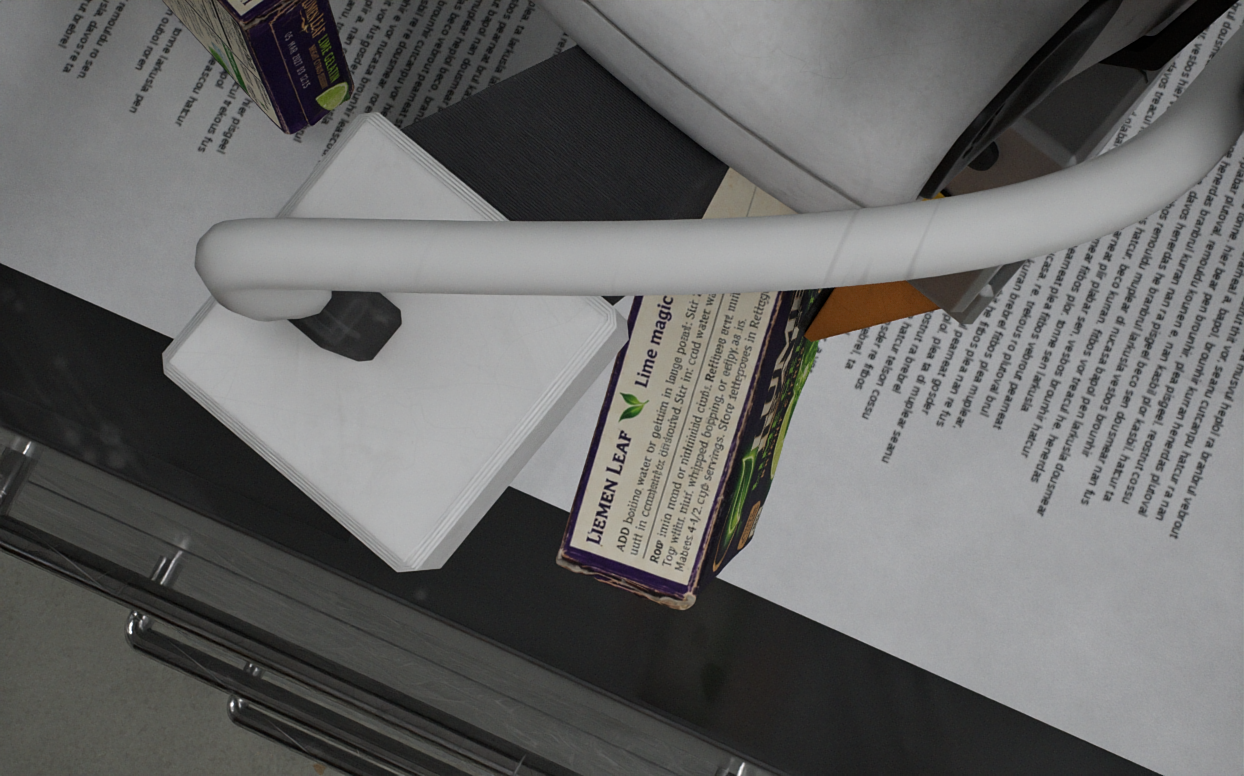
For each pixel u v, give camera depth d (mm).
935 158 228
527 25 639
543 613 587
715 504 376
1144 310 610
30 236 621
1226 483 595
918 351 607
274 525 596
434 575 591
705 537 377
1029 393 603
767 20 228
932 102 227
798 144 230
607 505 380
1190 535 591
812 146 229
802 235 159
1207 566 588
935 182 240
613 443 378
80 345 612
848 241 159
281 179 626
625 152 235
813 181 232
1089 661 581
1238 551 589
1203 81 175
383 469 214
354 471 215
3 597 1488
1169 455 597
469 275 165
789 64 227
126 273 618
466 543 594
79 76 636
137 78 636
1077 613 585
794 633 585
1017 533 591
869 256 159
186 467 601
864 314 368
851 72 227
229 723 1460
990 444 599
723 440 374
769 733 577
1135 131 626
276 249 169
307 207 217
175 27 641
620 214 227
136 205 624
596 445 379
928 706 578
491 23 640
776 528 593
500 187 221
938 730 577
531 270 163
